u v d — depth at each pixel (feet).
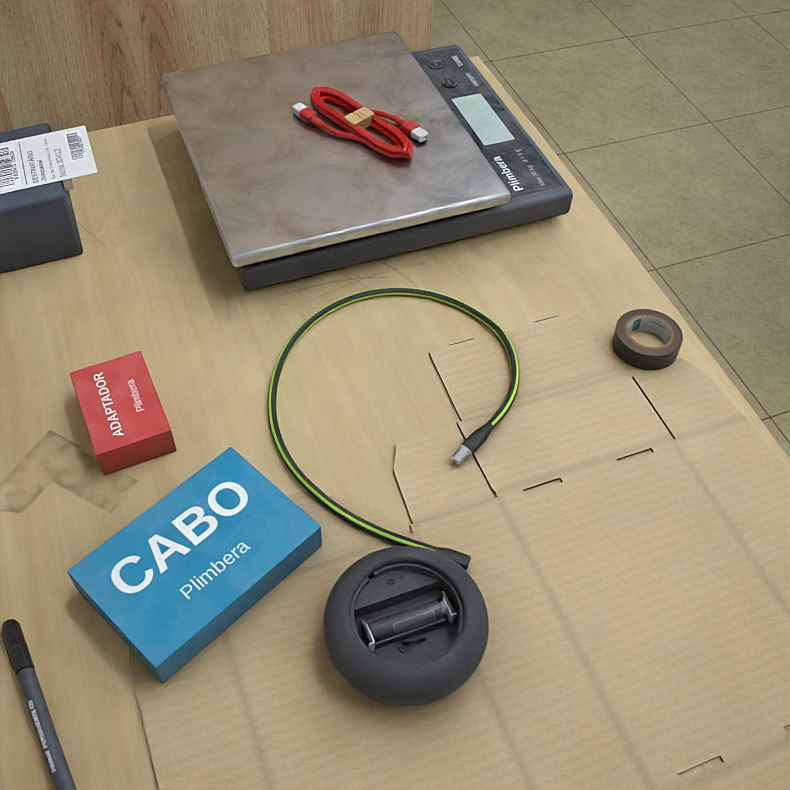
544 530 2.278
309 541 2.154
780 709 2.009
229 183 2.748
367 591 2.047
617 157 7.683
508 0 9.237
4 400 2.486
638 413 2.512
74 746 1.924
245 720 1.965
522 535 2.268
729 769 1.926
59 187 2.669
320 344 2.644
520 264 2.872
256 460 2.392
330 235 2.624
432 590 2.096
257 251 2.574
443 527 2.275
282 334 2.663
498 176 2.810
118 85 4.625
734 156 7.754
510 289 2.803
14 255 2.742
